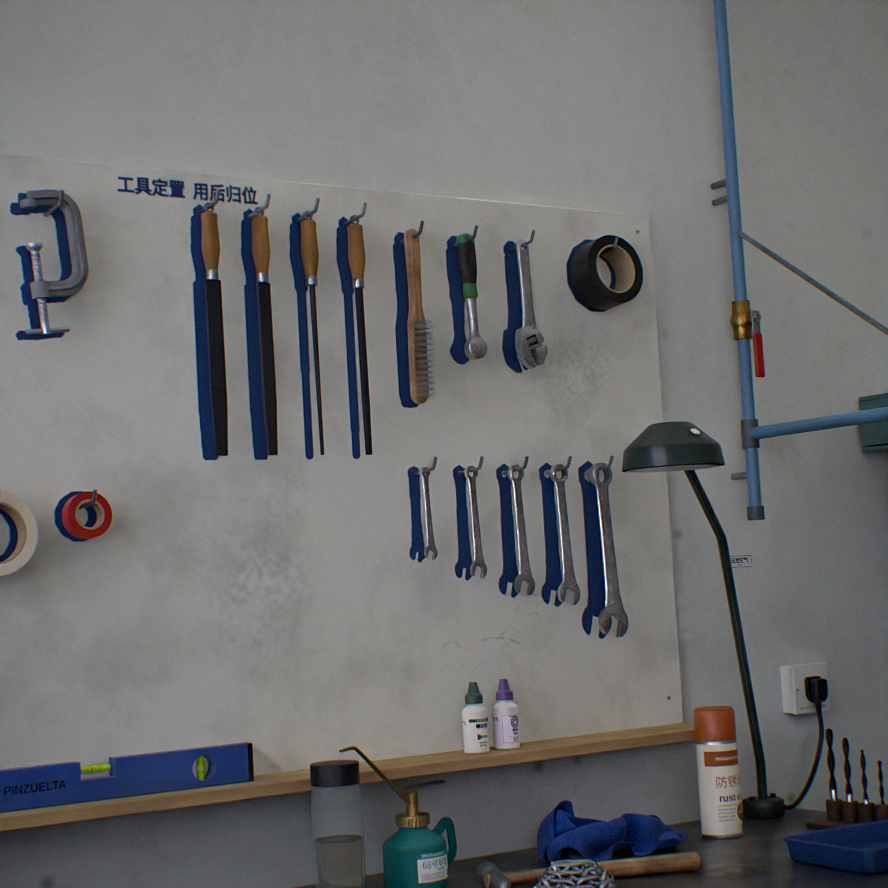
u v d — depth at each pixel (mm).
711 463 2477
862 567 3107
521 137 2764
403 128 2636
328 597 2457
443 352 2612
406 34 2657
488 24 2749
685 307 2927
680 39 2984
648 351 2844
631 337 2826
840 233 3162
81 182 2308
